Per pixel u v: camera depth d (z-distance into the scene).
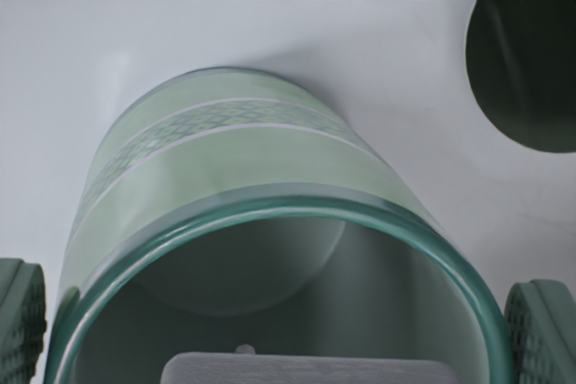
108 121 0.277
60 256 0.290
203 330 0.290
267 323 0.293
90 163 0.281
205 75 0.264
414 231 0.179
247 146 0.199
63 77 0.271
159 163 0.205
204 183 0.185
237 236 0.291
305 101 0.247
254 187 0.178
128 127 0.248
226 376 0.104
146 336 0.271
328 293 0.287
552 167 0.303
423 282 0.230
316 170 0.188
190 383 0.103
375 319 0.259
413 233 0.179
